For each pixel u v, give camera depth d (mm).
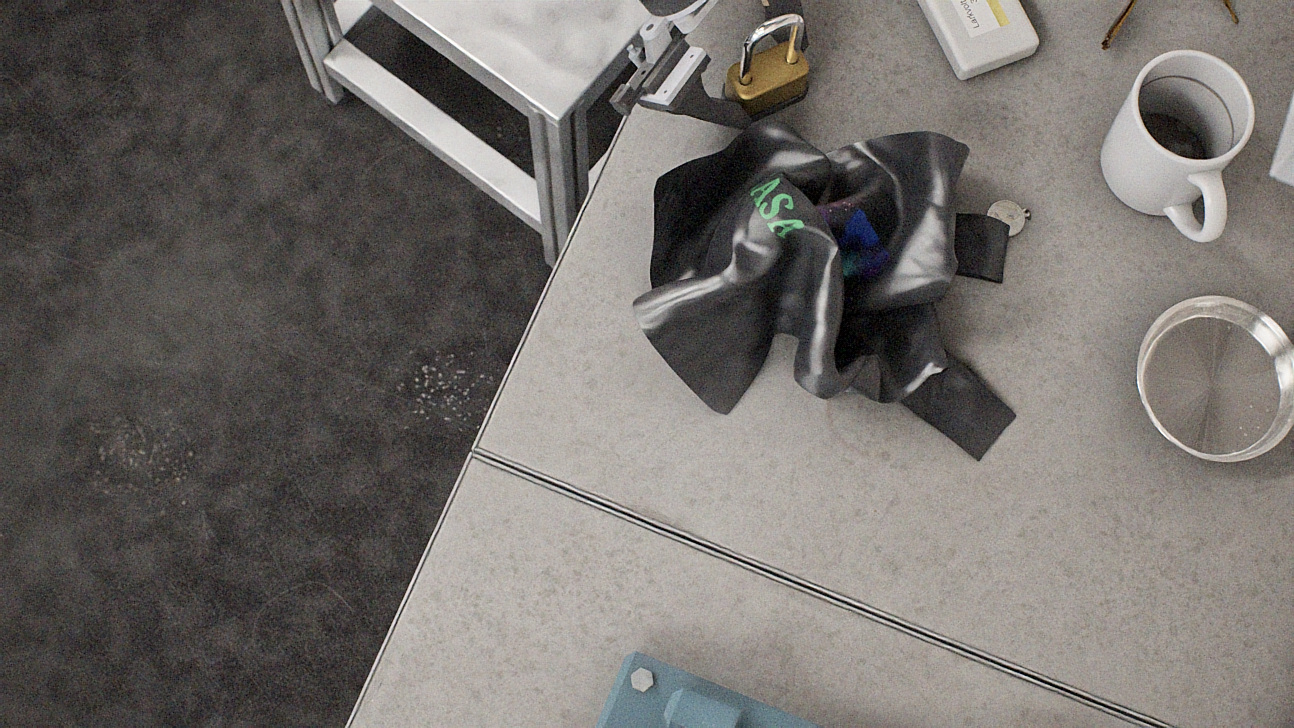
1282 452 1149
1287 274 1185
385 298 2137
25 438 2086
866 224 1150
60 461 2078
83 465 2077
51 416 2094
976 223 1177
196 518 2059
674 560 1128
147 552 2048
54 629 2021
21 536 2052
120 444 2084
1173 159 1106
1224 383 1149
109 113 2206
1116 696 1104
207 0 2252
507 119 2204
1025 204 1198
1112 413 1157
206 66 2225
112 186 2178
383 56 2228
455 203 2172
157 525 2057
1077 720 1100
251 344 2120
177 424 2092
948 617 1118
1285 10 1243
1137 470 1146
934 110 1218
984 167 1206
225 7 2249
